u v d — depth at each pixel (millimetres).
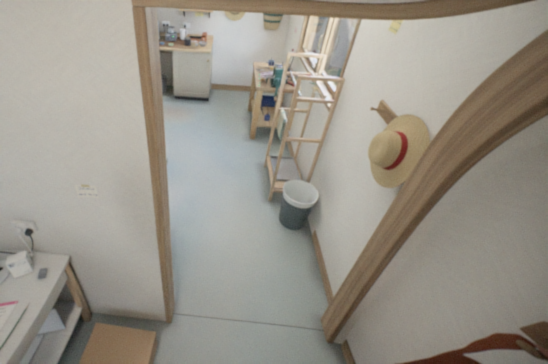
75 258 1664
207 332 2004
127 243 1527
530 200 994
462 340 1200
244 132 4124
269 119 3928
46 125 1111
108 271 1716
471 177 1077
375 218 1664
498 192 1047
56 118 1087
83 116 1071
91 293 1907
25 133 1144
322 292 2263
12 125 1126
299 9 784
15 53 947
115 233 1484
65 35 896
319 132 2735
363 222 1795
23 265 1504
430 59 1343
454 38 1253
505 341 1017
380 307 1575
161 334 1984
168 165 3462
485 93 991
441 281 1225
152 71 952
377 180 1537
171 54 4999
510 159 1023
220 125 4260
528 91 916
